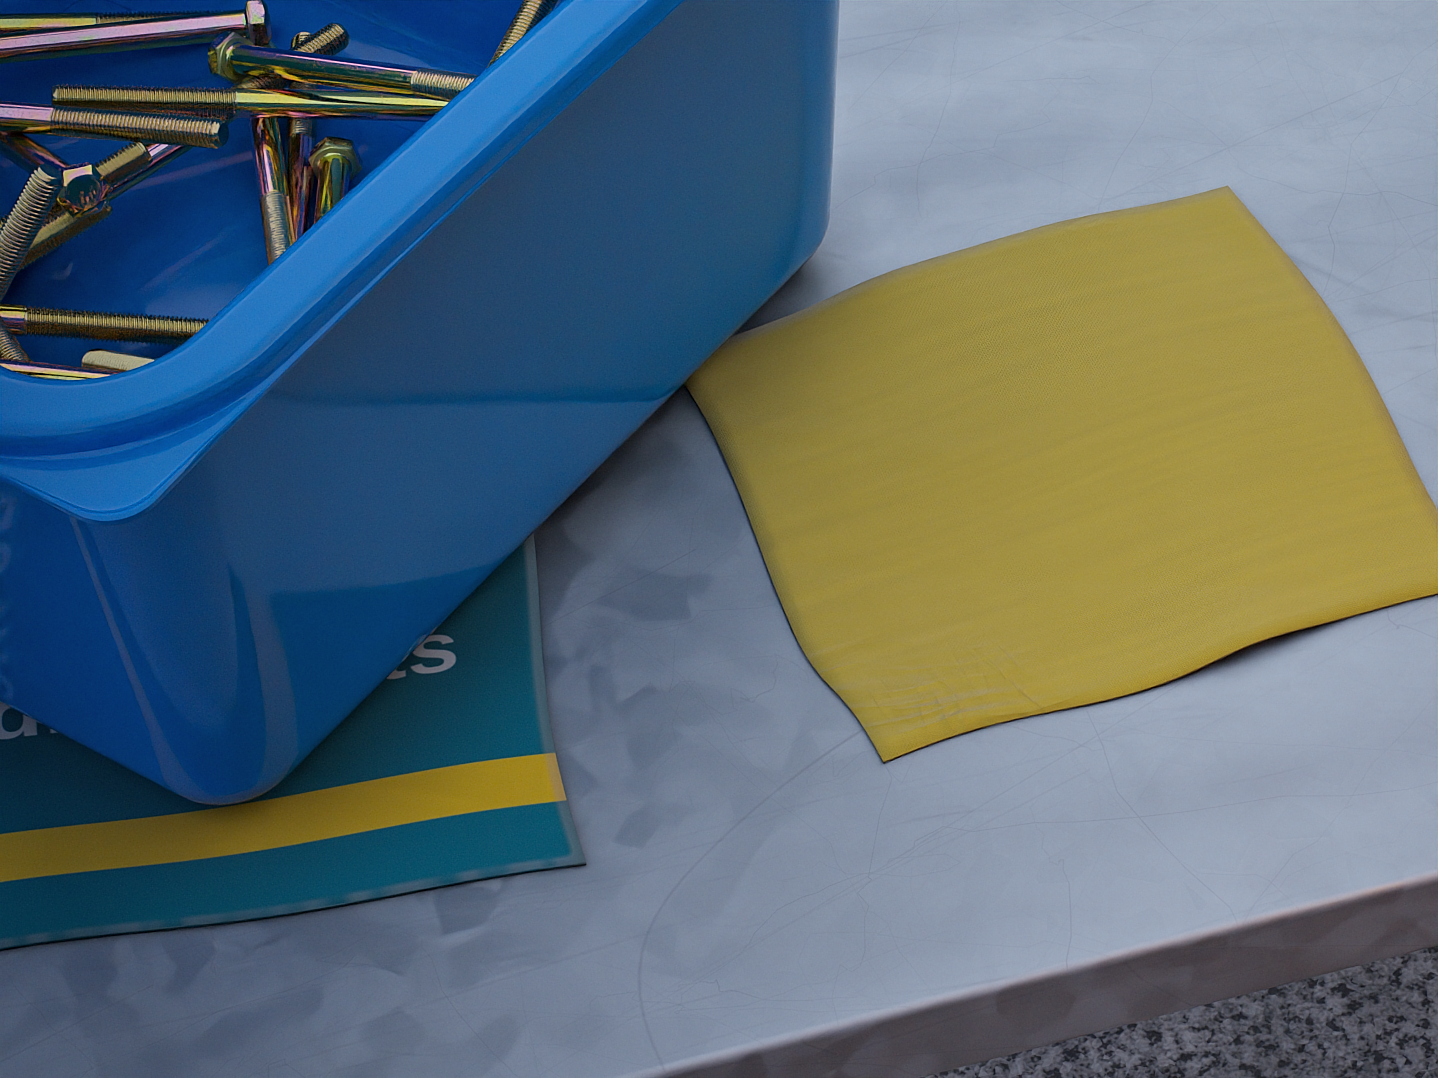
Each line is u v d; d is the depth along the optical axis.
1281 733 1.120
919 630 1.152
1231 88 1.306
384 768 1.126
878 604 1.159
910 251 1.261
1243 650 1.142
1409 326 1.228
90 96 1.260
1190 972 1.083
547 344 1.127
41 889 1.102
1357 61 1.312
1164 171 1.281
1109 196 1.274
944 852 1.097
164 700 1.068
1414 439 1.195
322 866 1.103
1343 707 1.126
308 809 1.117
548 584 1.172
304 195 1.268
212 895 1.098
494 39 1.304
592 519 1.189
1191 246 1.255
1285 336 1.226
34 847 1.113
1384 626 1.146
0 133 1.258
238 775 1.095
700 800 1.114
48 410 0.959
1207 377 1.216
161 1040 1.068
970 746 1.123
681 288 1.179
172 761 1.091
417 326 1.065
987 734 1.125
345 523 1.077
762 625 1.157
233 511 1.026
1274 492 1.182
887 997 1.065
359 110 1.280
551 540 1.184
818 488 1.192
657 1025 1.063
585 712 1.138
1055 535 1.175
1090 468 1.193
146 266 1.264
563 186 1.098
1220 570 1.162
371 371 1.055
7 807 1.123
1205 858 1.092
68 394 0.962
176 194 1.286
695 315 1.194
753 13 1.144
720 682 1.143
